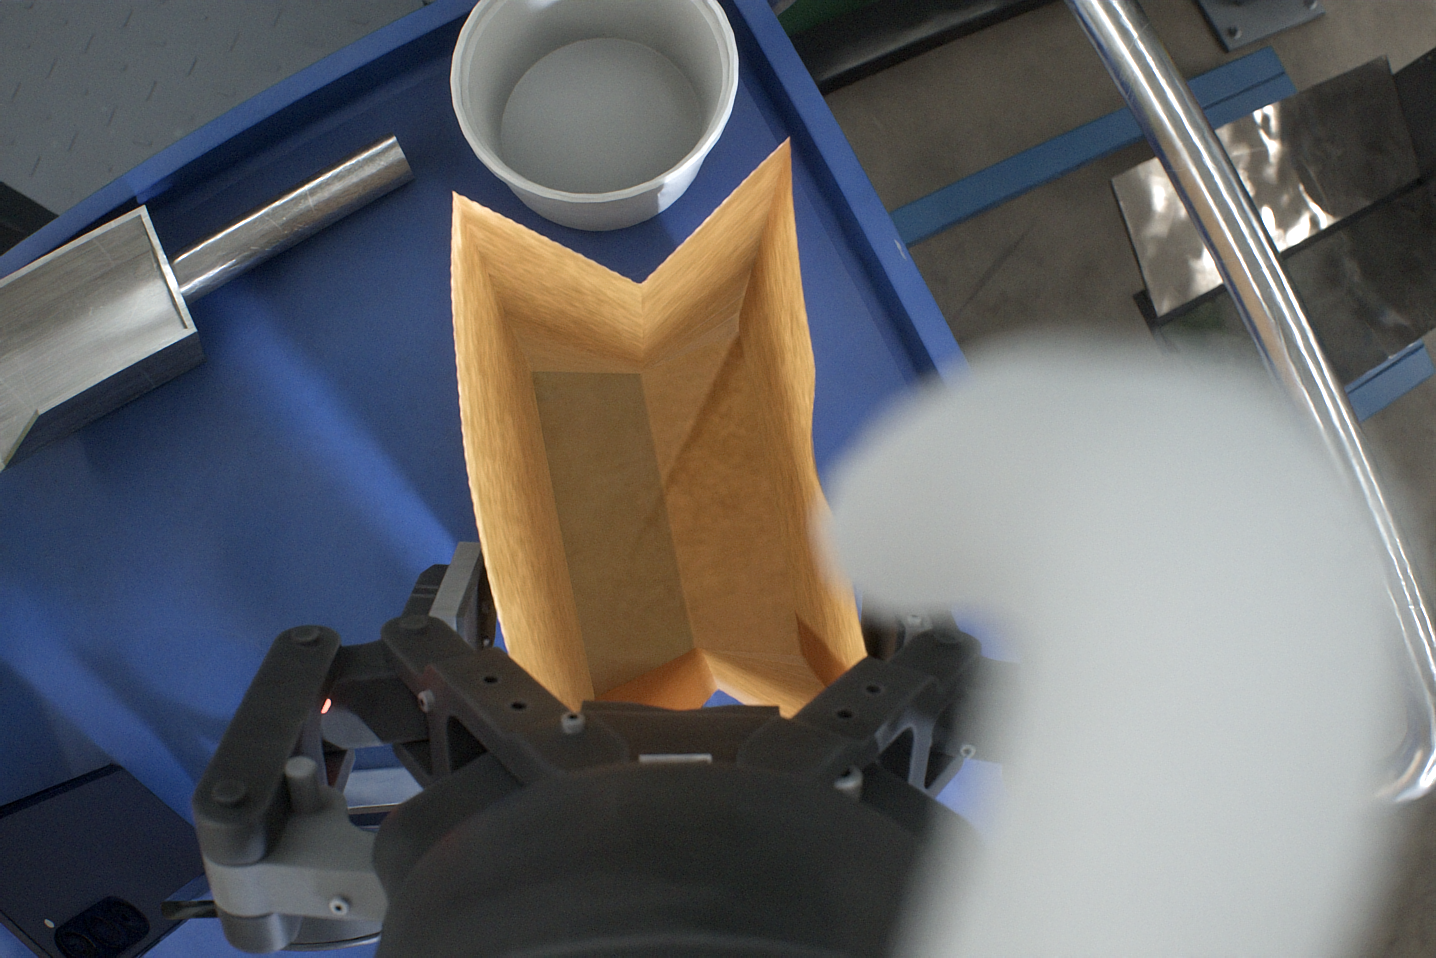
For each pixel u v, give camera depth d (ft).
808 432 0.864
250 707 0.565
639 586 1.533
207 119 4.152
